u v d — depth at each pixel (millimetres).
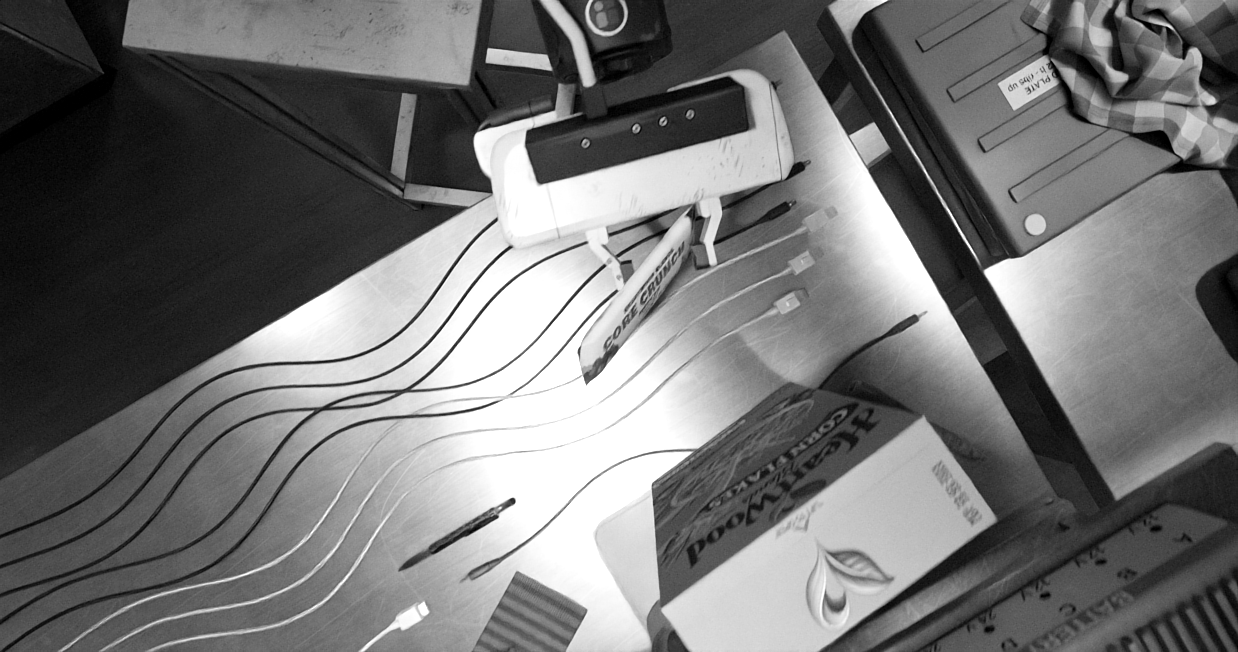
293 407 665
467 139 1542
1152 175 625
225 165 1542
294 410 661
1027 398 1518
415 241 671
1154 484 397
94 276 1534
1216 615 329
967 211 667
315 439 664
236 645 657
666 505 535
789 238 670
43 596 656
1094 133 625
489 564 651
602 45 342
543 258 666
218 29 675
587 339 386
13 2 1312
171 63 712
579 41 324
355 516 657
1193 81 600
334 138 1071
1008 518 653
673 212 671
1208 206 670
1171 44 615
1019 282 668
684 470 610
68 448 664
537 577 659
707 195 412
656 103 342
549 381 665
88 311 1531
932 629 390
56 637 658
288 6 675
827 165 672
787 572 342
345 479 663
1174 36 610
